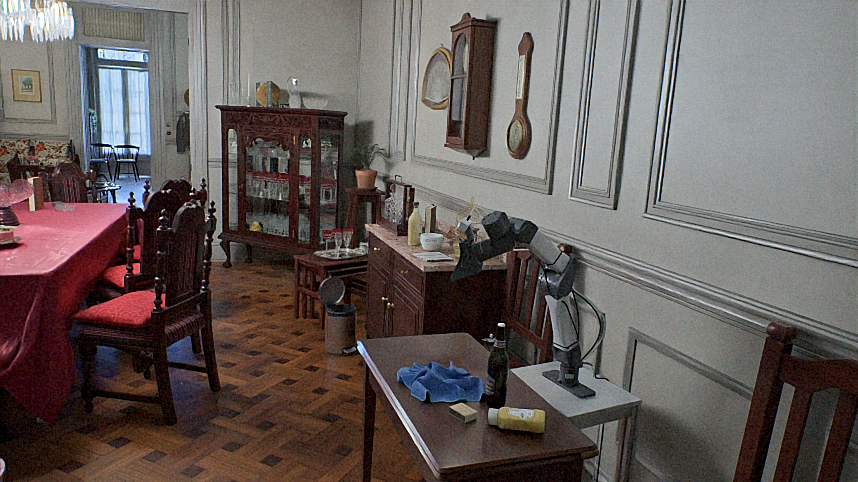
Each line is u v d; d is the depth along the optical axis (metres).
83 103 9.520
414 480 2.556
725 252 1.749
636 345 2.127
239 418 2.997
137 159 13.738
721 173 1.760
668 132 1.963
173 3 5.663
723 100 1.750
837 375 1.362
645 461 2.074
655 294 2.032
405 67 4.694
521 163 2.918
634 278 2.109
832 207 1.443
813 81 1.486
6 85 9.017
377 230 3.671
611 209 2.229
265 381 3.438
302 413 3.086
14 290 2.579
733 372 1.727
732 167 1.722
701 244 1.836
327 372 3.611
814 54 1.482
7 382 2.483
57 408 2.696
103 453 2.623
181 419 2.955
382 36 5.334
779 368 1.498
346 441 2.838
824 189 1.462
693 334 1.871
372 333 3.827
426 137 4.240
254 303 4.878
